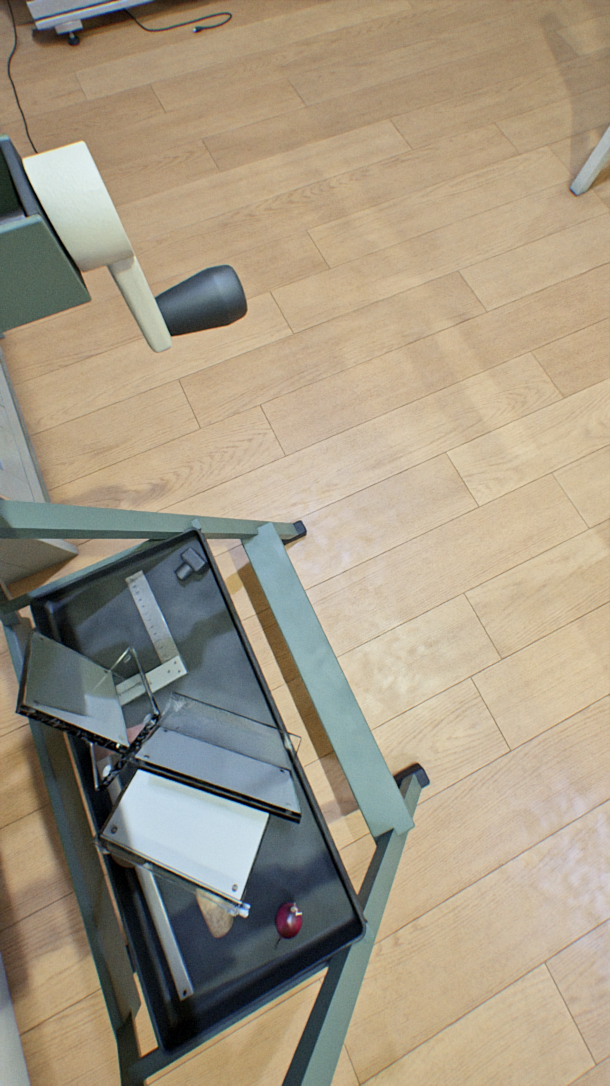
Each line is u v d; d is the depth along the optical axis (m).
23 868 0.711
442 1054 0.653
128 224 1.108
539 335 1.030
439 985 0.676
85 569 0.542
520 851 0.729
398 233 1.114
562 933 0.698
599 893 0.714
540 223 1.132
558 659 0.819
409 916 0.701
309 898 0.455
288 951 0.441
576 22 1.378
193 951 0.440
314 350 1.008
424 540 0.881
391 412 0.965
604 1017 0.668
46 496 0.880
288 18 1.359
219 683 0.514
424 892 0.710
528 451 0.943
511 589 0.856
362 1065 0.647
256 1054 0.649
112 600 0.539
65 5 1.224
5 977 0.670
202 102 1.243
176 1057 0.411
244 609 0.836
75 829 0.568
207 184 1.152
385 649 0.819
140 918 0.445
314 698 0.637
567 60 1.323
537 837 0.735
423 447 0.941
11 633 0.625
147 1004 0.406
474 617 0.839
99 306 1.034
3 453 0.744
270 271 1.072
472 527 0.891
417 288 1.065
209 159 1.178
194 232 1.104
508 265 1.090
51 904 0.698
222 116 1.228
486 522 0.895
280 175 1.166
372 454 0.934
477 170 1.183
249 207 1.131
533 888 0.714
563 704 0.796
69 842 0.553
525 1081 0.645
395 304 1.050
